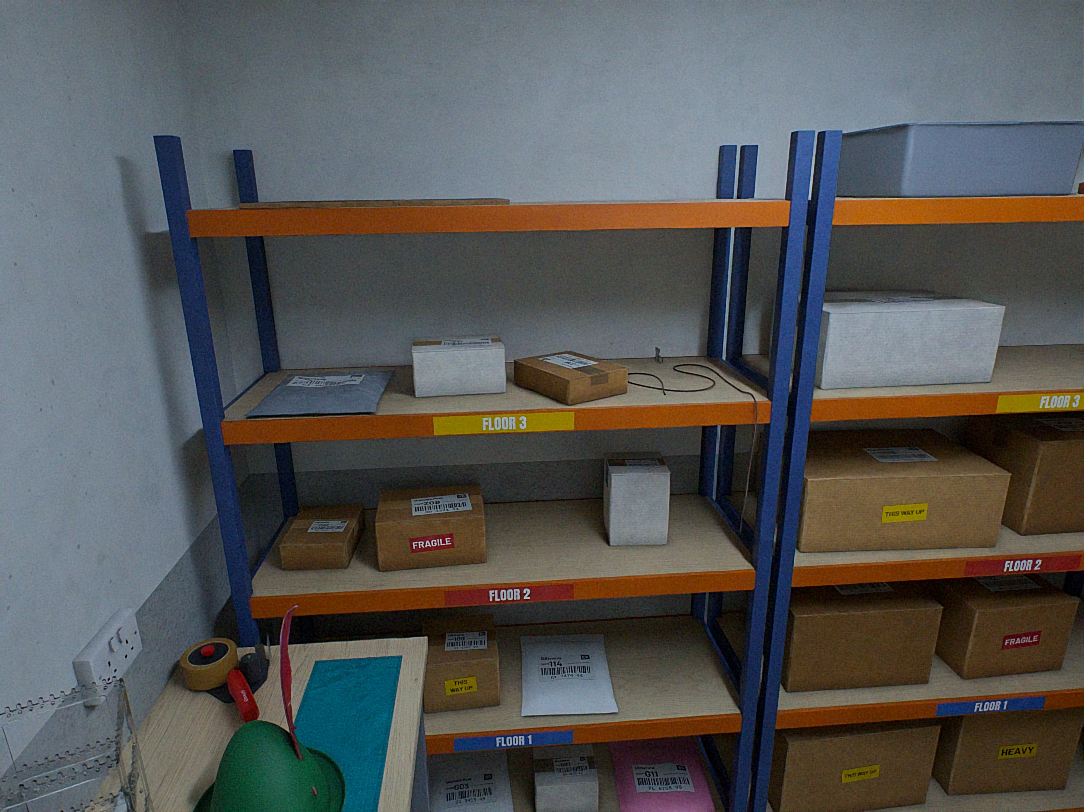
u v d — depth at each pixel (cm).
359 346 185.0
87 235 118.2
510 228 134.7
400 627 212.3
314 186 172.0
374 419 144.2
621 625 213.2
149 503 136.1
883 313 154.2
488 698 179.1
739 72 172.0
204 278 167.3
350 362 186.1
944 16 171.9
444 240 178.5
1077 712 194.3
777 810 194.4
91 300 118.6
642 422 149.3
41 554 102.9
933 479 165.7
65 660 107.7
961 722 194.2
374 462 195.4
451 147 171.8
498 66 167.2
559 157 174.6
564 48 167.2
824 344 156.1
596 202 148.2
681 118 174.2
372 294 181.2
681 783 202.4
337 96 166.3
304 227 131.6
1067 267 194.6
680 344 192.2
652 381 167.5
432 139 170.9
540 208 134.0
